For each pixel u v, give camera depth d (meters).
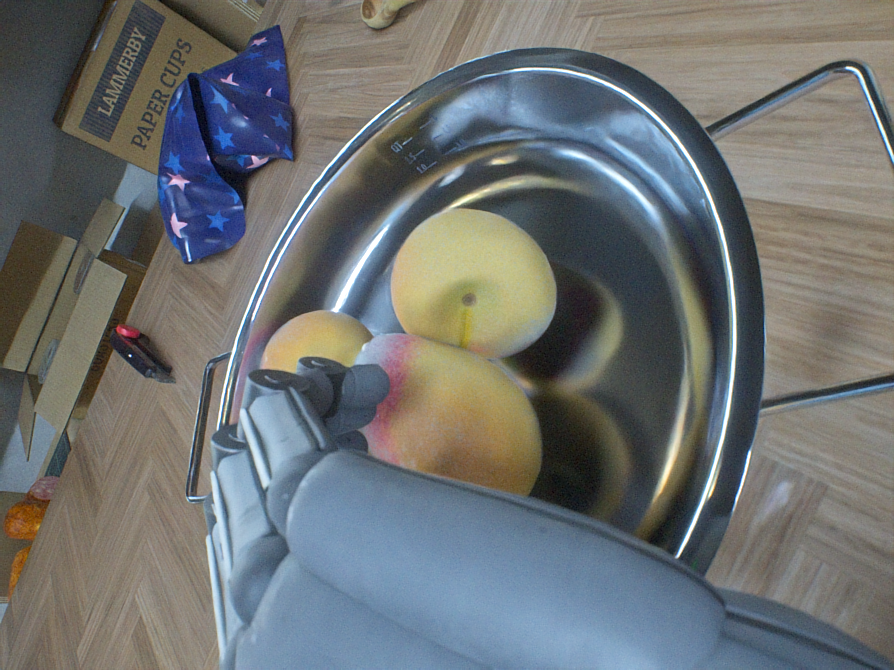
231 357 0.344
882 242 0.185
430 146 0.310
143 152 1.124
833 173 0.201
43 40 1.153
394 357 0.211
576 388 0.239
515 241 0.226
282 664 0.086
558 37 0.319
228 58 1.149
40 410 1.063
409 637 0.079
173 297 0.621
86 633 0.533
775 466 0.188
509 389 0.210
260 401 0.117
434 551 0.076
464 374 0.206
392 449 0.203
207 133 0.528
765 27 0.234
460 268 0.218
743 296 0.150
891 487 0.165
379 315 0.345
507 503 0.081
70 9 1.161
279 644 0.087
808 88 0.160
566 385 0.243
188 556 0.439
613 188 0.251
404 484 0.085
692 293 0.214
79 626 0.549
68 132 1.039
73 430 1.324
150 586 0.468
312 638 0.083
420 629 0.078
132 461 0.570
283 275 0.347
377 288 0.354
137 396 0.612
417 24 0.430
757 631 0.068
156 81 1.091
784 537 0.180
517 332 0.228
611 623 0.068
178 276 0.629
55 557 0.653
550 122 0.262
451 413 0.197
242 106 0.475
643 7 0.283
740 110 0.171
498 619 0.071
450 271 0.217
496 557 0.074
